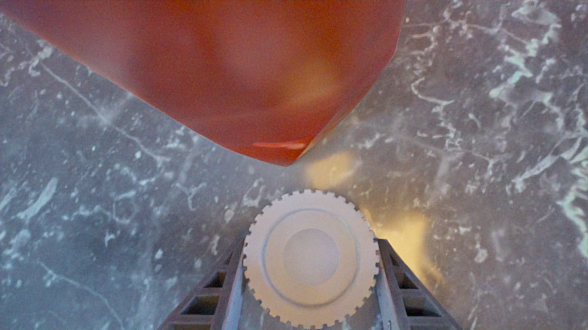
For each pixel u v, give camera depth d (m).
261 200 0.182
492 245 0.171
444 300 0.170
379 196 0.178
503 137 0.176
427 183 0.177
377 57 0.128
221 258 0.150
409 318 0.123
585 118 0.174
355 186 0.179
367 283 0.143
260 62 0.091
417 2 0.188
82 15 0.063
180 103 0.108
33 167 0.194
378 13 0.093
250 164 0.185
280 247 0.150
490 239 0.171
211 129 0.138
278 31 0.080
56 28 0.066
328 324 0.142
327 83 0.118
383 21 0.102
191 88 0.098
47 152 0.195
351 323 0.172
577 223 0.169
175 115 0.118
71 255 0.187
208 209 0.184
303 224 0.150
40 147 0.195
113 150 0.192
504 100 0.179
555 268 0.167
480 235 0.172
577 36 0.180
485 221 0.172
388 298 0.132
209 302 0.134
